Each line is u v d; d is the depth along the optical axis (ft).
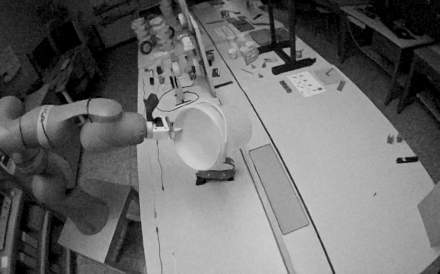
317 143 3.340
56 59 9.893
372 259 2.006
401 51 4.881
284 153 3.377
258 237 2.659
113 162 7.655
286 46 5.374
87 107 2.015
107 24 13.279
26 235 4.171
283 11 13.082
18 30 7.418
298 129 3.603
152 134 2.393
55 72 8.607
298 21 11.748
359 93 3.788
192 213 3.085
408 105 6.214
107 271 5.098
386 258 1.932
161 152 3.942
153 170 3.725
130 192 4.163
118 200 4.042
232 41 5.879
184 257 2.685
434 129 5.235
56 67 9.034
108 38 13.966
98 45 14.100
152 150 4.019
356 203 2.558
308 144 3.371
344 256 2.173
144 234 3.005
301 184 2.981
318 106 3.821
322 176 2.968
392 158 2.771
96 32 13.202
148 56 6.531
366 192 2.603
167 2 7.196
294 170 3.150
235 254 2.581
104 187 4.311
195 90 4.977
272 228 2.599
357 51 8.860
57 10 9.860
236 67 5.228
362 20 5.980
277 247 2.511
